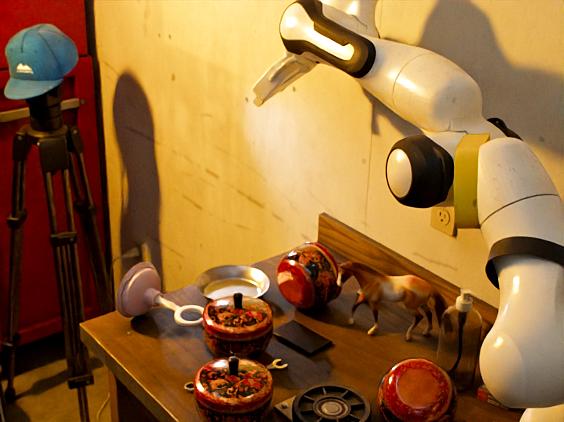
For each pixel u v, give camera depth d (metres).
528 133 1.526
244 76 2.168
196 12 2.268
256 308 1.612
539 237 1.098
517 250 1.095
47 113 2.423
